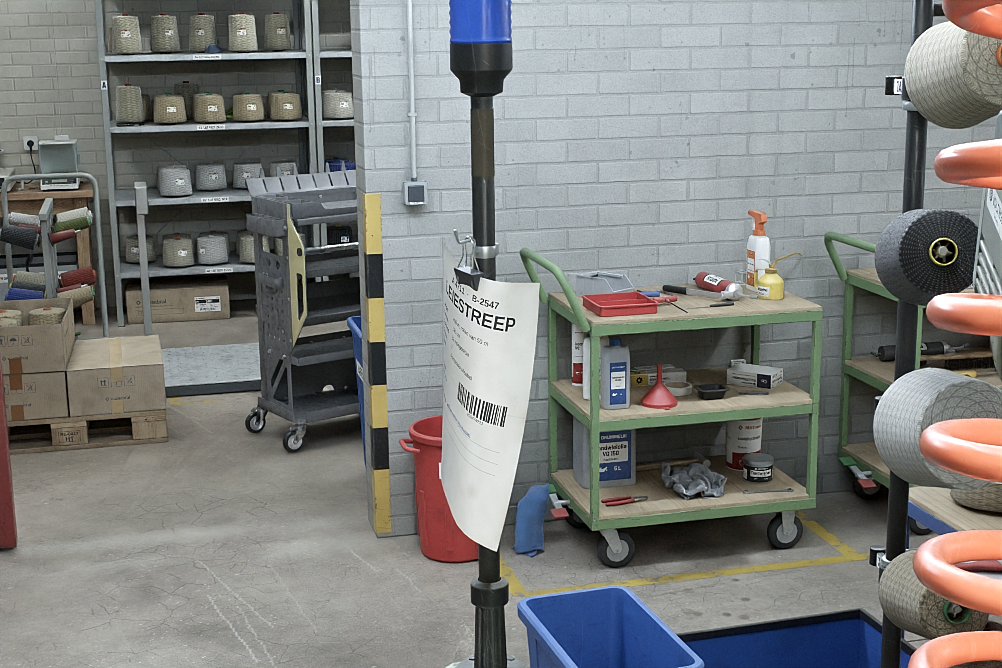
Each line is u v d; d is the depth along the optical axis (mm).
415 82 4708
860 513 5199
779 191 5112
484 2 1383
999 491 3109
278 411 6097
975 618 1994
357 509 5306
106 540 5024
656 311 4571
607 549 4692
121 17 8157
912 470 1996
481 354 1448
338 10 9003
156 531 5106
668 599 4463
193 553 4893
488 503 1453
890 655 2265
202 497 5459
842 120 5115
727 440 5057
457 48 1401
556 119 4853
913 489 3308
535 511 4856
